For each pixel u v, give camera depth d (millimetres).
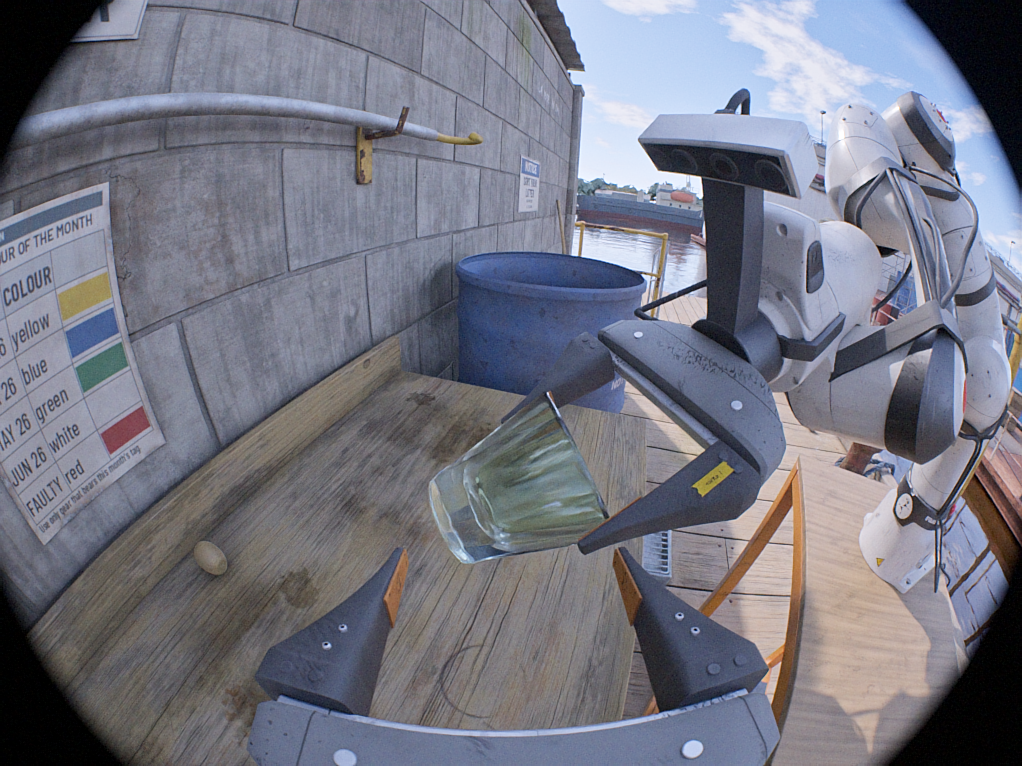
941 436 116
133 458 319
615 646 334
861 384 182
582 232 3642
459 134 1026
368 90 605
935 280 132
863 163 201
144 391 336
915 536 262
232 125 364
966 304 195
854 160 211
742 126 112
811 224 137
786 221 146
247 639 287
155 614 260
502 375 974
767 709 55
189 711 170
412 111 771
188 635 258
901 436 146
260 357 545
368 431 680
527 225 1978
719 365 184
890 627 219
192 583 326
